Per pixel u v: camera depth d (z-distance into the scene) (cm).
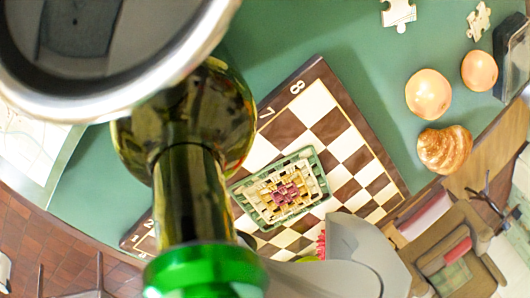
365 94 31.0
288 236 39.5
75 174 23.6
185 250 6.4
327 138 30.9
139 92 5.7
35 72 5.1
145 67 6.3
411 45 29.1
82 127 17.5
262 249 39.4
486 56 29.6
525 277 385.5
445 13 27.9
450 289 208.1
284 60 25.4
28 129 15.1
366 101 31.7
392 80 31.2
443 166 38.9
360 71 29.0
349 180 36.7
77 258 122.8
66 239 112.3
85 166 23.6
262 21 22.5
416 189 48.2
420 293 180.1
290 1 22.2
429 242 201.1
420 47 29.7
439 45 30.5
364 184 38.5
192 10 6.6
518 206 197.8
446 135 37.9
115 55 6.4
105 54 6.3
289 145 29.7
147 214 29.0
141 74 6.1
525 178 259.3
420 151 38.8
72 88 5.8
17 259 103.6
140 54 6.7
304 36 24.6
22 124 14.6
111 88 6.0
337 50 26.6
